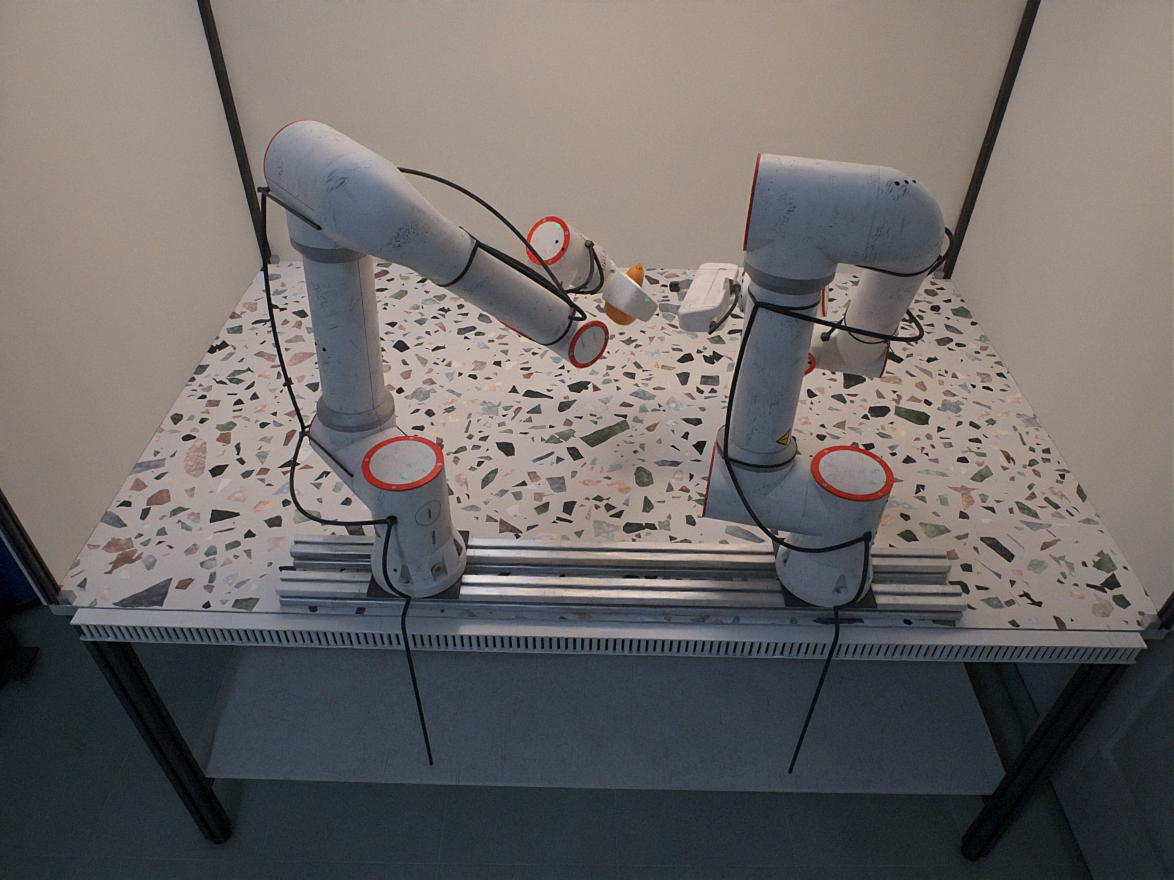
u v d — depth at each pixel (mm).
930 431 1677
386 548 1183
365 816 1935
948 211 2053
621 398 1744
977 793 1759
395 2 1769
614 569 1368
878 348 1267
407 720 1866
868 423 1693
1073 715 1483
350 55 1840
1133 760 1719
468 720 1869
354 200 945
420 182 2028
